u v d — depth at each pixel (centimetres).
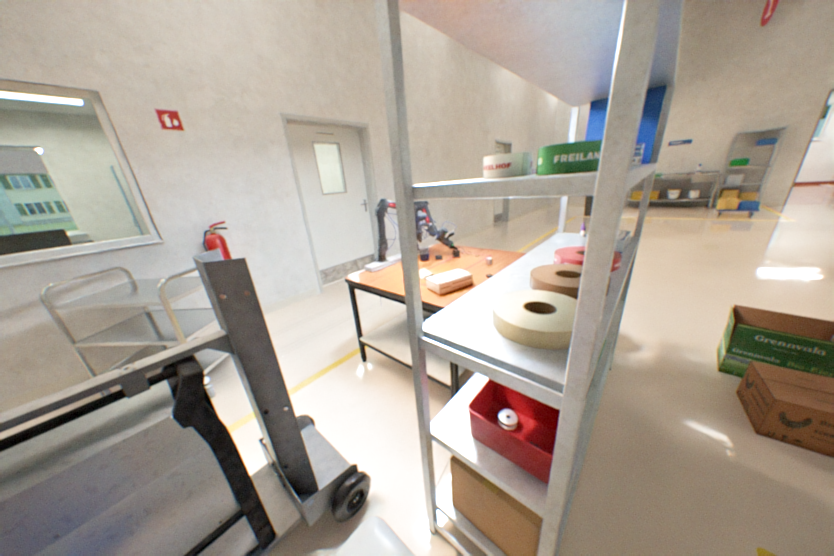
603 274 38.1
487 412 93.3
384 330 207.4
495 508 82.2
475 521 92.5
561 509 57.4
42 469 57.3
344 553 61.1
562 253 113.3
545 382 53.6
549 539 62.6
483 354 62.0
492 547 88.4
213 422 74.7
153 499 67.1
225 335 84.0
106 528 61.4
